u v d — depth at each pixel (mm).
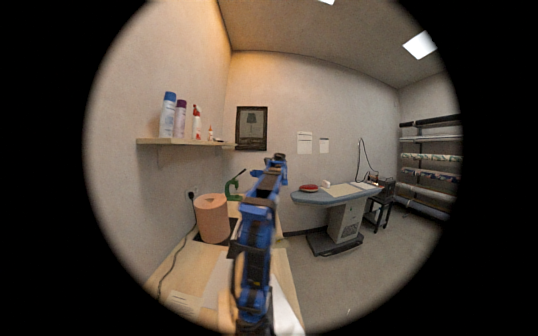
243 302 131
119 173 184
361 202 990
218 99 1037
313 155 1329
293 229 1314
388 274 451
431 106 906
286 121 1296
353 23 665
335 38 922
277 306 181
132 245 164
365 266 634
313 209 1338
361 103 1411
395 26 494
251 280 172
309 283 612
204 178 805
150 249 225
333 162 1358
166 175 409
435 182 844
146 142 257
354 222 987
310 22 781
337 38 914
